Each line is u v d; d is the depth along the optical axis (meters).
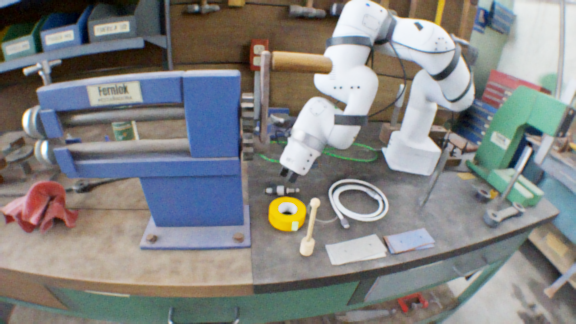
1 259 0.232
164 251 0.336
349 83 0.397
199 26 0.661
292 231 0.403
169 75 0.240
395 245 0.383
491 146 0.628
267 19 0.690
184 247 0.342
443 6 0.727
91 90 0.222
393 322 0.802
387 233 0.413
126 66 0.672
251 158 0.310
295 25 0.715
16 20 0.451
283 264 0.342
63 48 0.428
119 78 0.227
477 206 0.502
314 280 0.329
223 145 0.299
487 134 0.641
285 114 0.796
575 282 0.878
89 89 0.221
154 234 0.351
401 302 0.864
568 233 1.283
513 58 1.762
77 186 0.418
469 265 0.542
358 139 0.779
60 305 0.346
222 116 0.278
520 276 1.216
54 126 0.227
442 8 0.706
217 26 0.673
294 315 0.471
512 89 1.601
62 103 0.219
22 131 0.657
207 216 0.368
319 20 0.717
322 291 0.418
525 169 1.768
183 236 0.357
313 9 0.666
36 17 0.478
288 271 0.332
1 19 0.422
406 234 0.407
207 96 0.261
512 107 0.538
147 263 0.312
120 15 0.559
